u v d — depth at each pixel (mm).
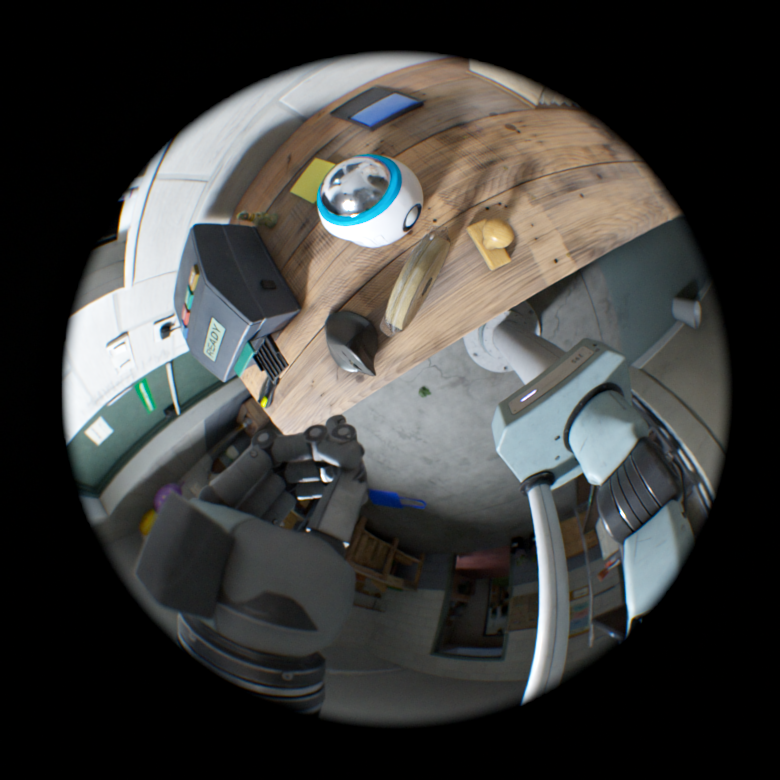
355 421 1621
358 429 1657
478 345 1035
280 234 225
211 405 1109
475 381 1188
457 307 230
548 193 107
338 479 83
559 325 859
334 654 776
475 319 231
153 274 122
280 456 79
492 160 107
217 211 165
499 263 175
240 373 260
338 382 336
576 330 826
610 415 160
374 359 281
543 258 163
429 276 154
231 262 168
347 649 1069
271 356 286
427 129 94
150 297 151
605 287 608
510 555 2002
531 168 92
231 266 168
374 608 2052
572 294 741
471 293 217
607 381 191
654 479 54
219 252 148
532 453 294
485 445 1397
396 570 2959
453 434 1424
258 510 67
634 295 497
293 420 429
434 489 1807
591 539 1088
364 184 97
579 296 725
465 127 77
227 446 2013
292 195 184
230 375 275
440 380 1250
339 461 79
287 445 80
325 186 98
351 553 2027
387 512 2316
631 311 563
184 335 192
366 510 2452
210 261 135
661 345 443
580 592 654
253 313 194
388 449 1678
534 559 1551
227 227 157
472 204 156
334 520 65
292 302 263
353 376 321
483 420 1301
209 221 170
